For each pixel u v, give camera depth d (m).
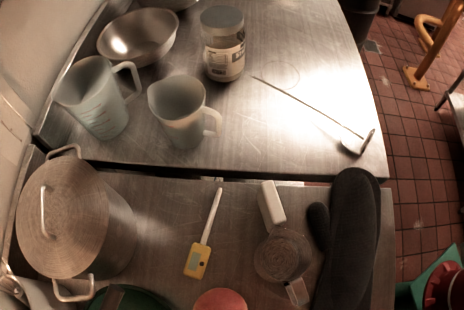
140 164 0.505
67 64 0.507
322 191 0.467
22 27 0.353
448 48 2.007
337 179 0.455
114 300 0.270
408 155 1.461
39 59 0.432
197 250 0.415
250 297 0.392
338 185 0.449
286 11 0.706
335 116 0.537
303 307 0.378
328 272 0.384
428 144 1.490
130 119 0.550
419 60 1.870
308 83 0.577
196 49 0.635
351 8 1.341
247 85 0.577
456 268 0.506
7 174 0.370
